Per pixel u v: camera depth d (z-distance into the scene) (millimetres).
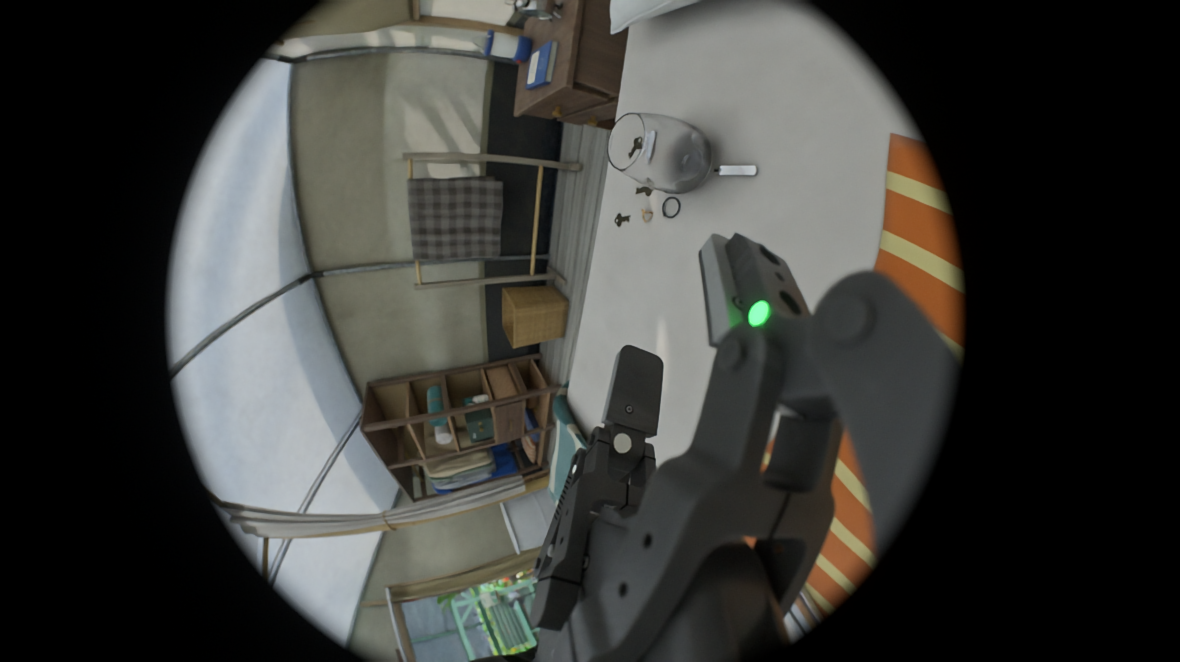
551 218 1938
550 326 1875
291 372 1190
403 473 2131
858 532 114
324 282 1388
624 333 447
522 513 1686
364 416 1565
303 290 1276
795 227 185
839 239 151
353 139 1076
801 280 188
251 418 839
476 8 662
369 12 456
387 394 1961
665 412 374
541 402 2345
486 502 949
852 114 107
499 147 1497
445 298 1872
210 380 599
